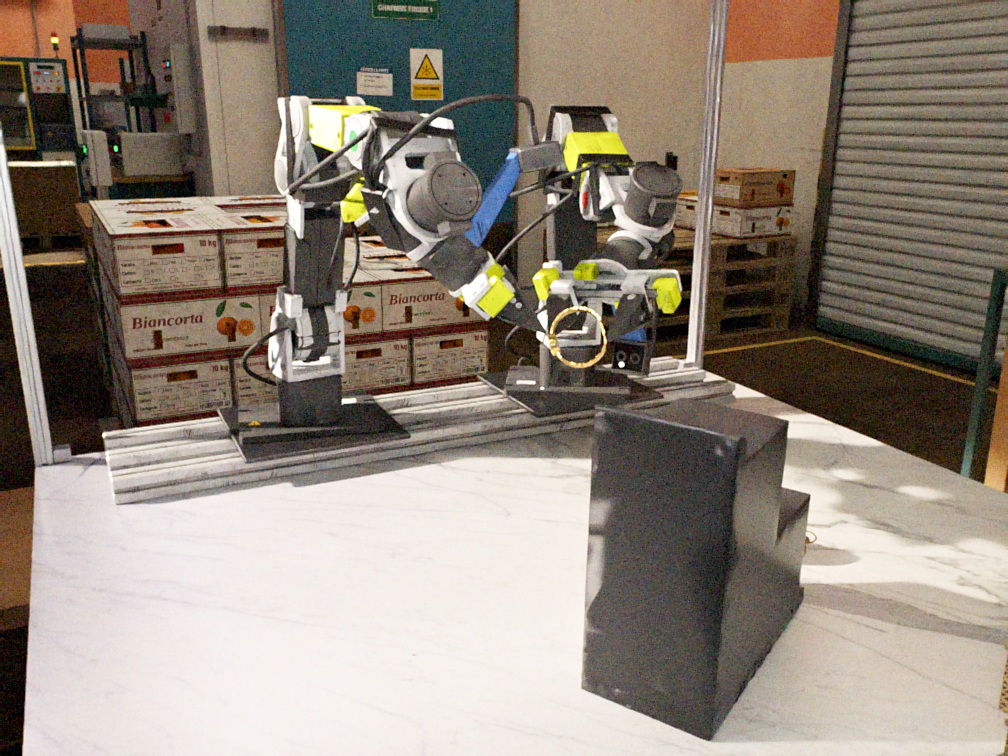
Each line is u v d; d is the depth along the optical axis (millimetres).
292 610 820
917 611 824
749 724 673
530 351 5161
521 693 706
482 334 3242
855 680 725
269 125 5134
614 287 1002
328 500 1046
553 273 1026
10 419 4037
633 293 961
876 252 5181
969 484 1098
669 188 985
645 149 6277
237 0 4900
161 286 2717
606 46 5942
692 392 1353
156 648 765
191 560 910
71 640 777
